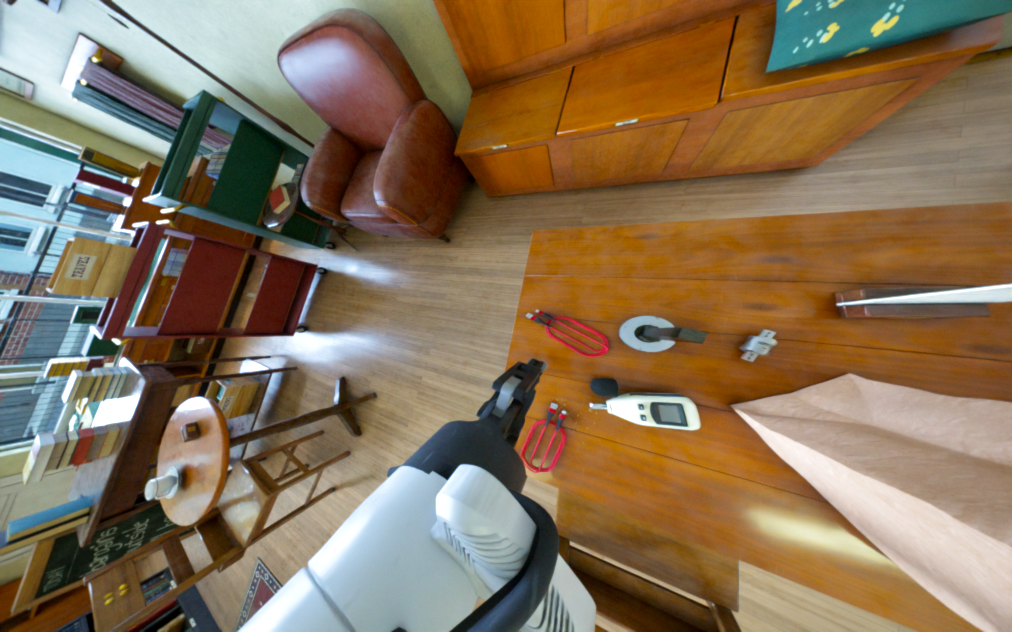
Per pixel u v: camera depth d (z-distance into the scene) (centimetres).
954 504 13.5
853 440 20.7
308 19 92.0
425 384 140.8
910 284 28.9
